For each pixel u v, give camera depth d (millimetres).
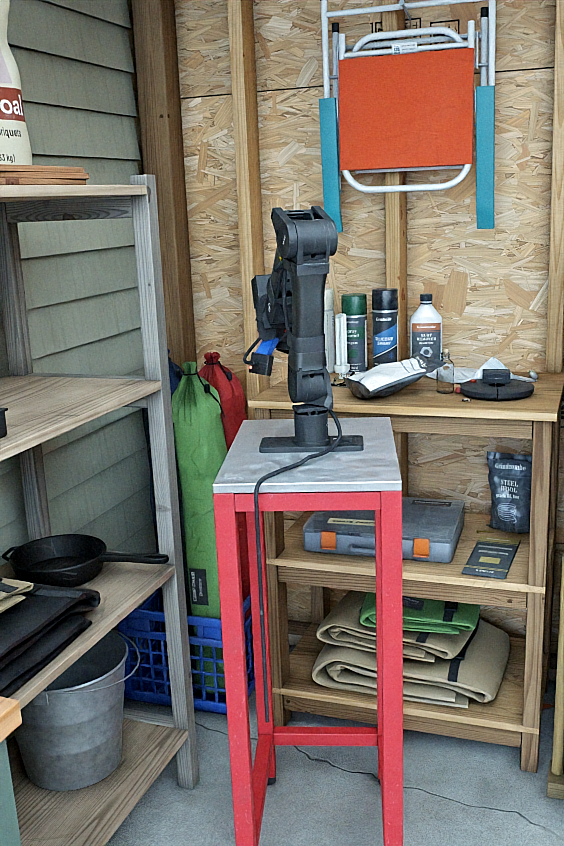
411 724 2084
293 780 2013
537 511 1848
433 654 2109
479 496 2411
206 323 2564
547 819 1848
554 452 2157
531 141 2143
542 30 2072
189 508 2166
